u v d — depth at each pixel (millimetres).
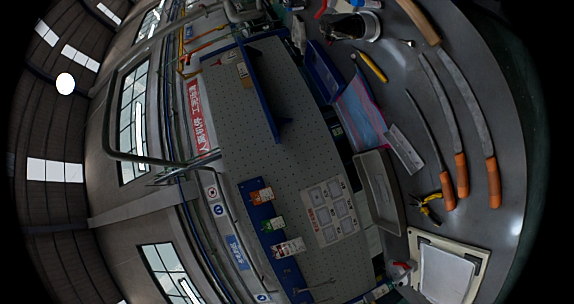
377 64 342
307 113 720
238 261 2594
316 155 687
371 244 1731
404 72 264
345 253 604
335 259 601
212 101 748
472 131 132
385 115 404
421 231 316
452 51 115
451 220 200
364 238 612
